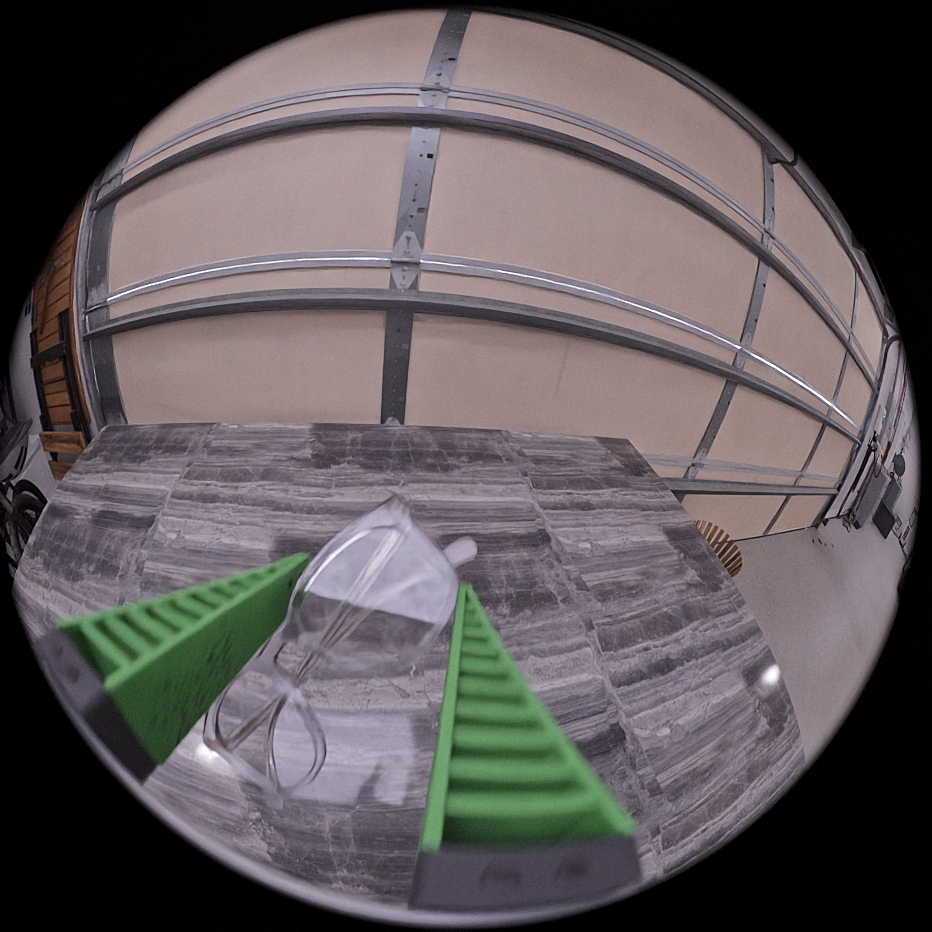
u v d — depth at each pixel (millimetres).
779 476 1453
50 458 936
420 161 624
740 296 860
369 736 305
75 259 461
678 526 675
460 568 531
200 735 234
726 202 639
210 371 888
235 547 482
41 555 275
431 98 499
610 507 699
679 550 613
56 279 434
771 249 710
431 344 941
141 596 352
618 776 269
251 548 489
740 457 1315
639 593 520
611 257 812
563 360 999
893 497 2124
